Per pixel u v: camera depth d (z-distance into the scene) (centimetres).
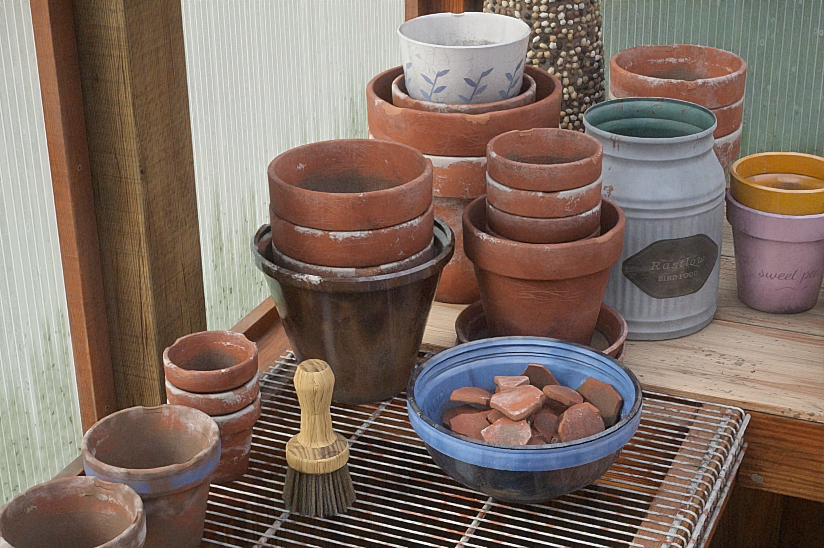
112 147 127.5
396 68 167.5
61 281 131.0
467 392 132.4
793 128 191.4
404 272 135.9
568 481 123.4
